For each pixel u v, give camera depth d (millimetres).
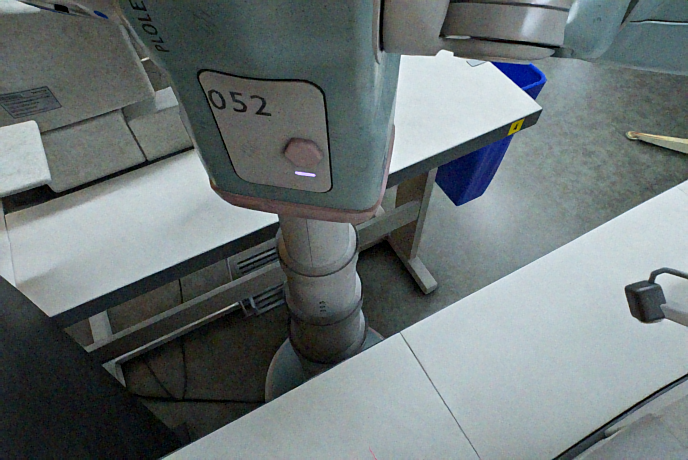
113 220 705
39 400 482
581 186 1714
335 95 297
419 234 1362
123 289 645
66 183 725
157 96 728
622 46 277
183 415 1268
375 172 376
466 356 580
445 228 1613
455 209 1660
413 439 527
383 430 532
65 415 530
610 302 620
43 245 680
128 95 663
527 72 1039
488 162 1190
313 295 633
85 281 645
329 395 555
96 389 676
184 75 306
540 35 238
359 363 576
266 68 274
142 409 924
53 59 583
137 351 1322
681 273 221
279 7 235
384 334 1394
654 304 225
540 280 640
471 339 593
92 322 1372
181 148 783
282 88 295
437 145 789
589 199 1679
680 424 450
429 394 555
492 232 1602
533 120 855
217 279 1506
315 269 582
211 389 1307
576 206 1662
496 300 624
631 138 1837
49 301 629
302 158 351
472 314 612
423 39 257
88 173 730
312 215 436
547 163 1780
